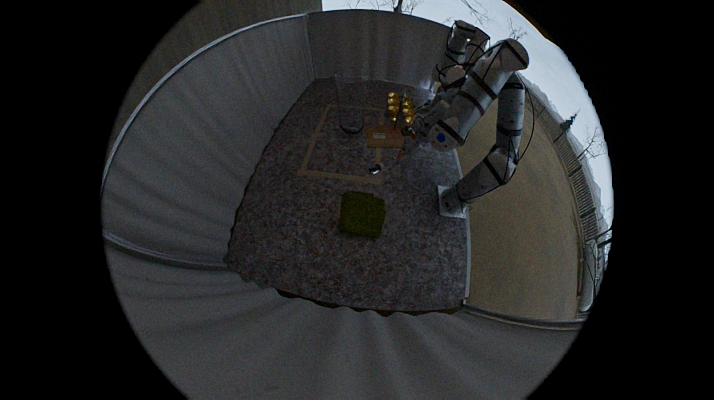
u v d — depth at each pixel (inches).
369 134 35.34
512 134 11.31
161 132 6.72
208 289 11.35
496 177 14.35
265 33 15.67
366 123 37.19
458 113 12.99
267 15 12.73
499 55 5.31
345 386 4.92
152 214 7.33
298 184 30.20
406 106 38.26
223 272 20.01
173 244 11.25
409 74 43.78
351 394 4.28
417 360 8.03
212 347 3.63
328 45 35.73
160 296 3.57
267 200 28.84
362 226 25.79
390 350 10.22
